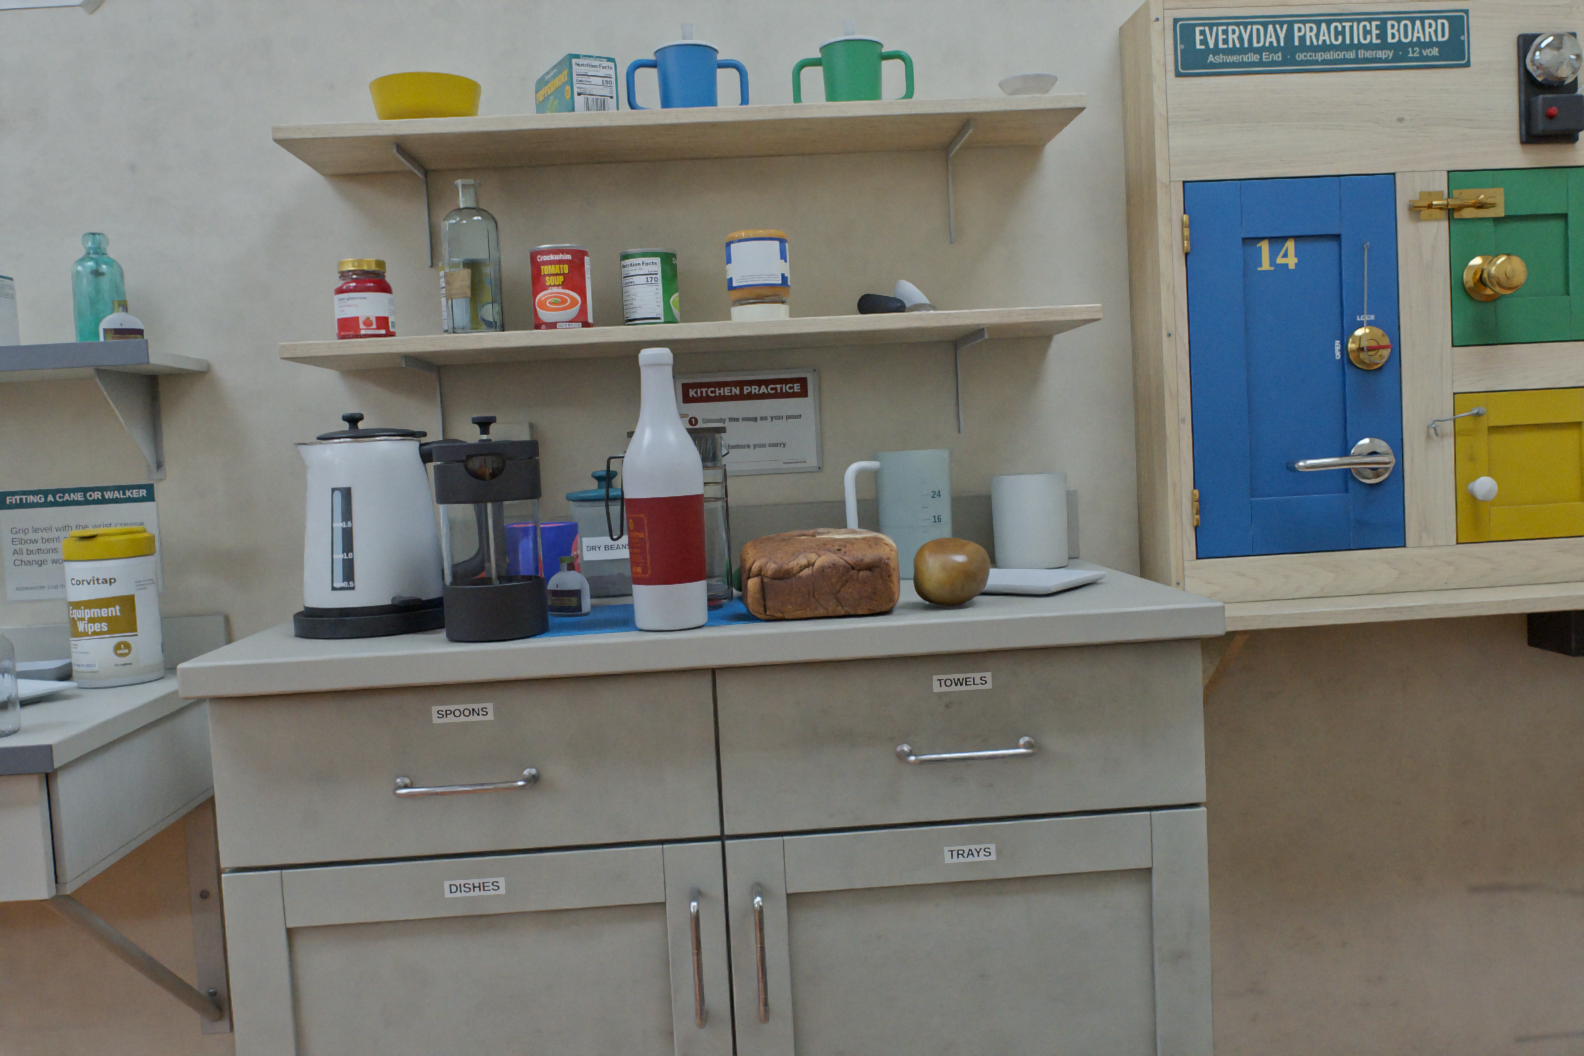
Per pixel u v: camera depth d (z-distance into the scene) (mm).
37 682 1629
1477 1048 1949
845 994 1376
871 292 1838
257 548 1810
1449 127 1739
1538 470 1779
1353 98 1730
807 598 1345
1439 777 1922
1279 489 1760
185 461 1799
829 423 1845
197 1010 1777
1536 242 1761
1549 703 1926
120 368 1655
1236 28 1714
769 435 1836
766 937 1360
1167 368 1736
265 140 1782
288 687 1279
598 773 1341
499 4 1789
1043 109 1634
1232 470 1748
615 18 1799
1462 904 1935
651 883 1350
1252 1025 1927
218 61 1773
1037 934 1384
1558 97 1711
